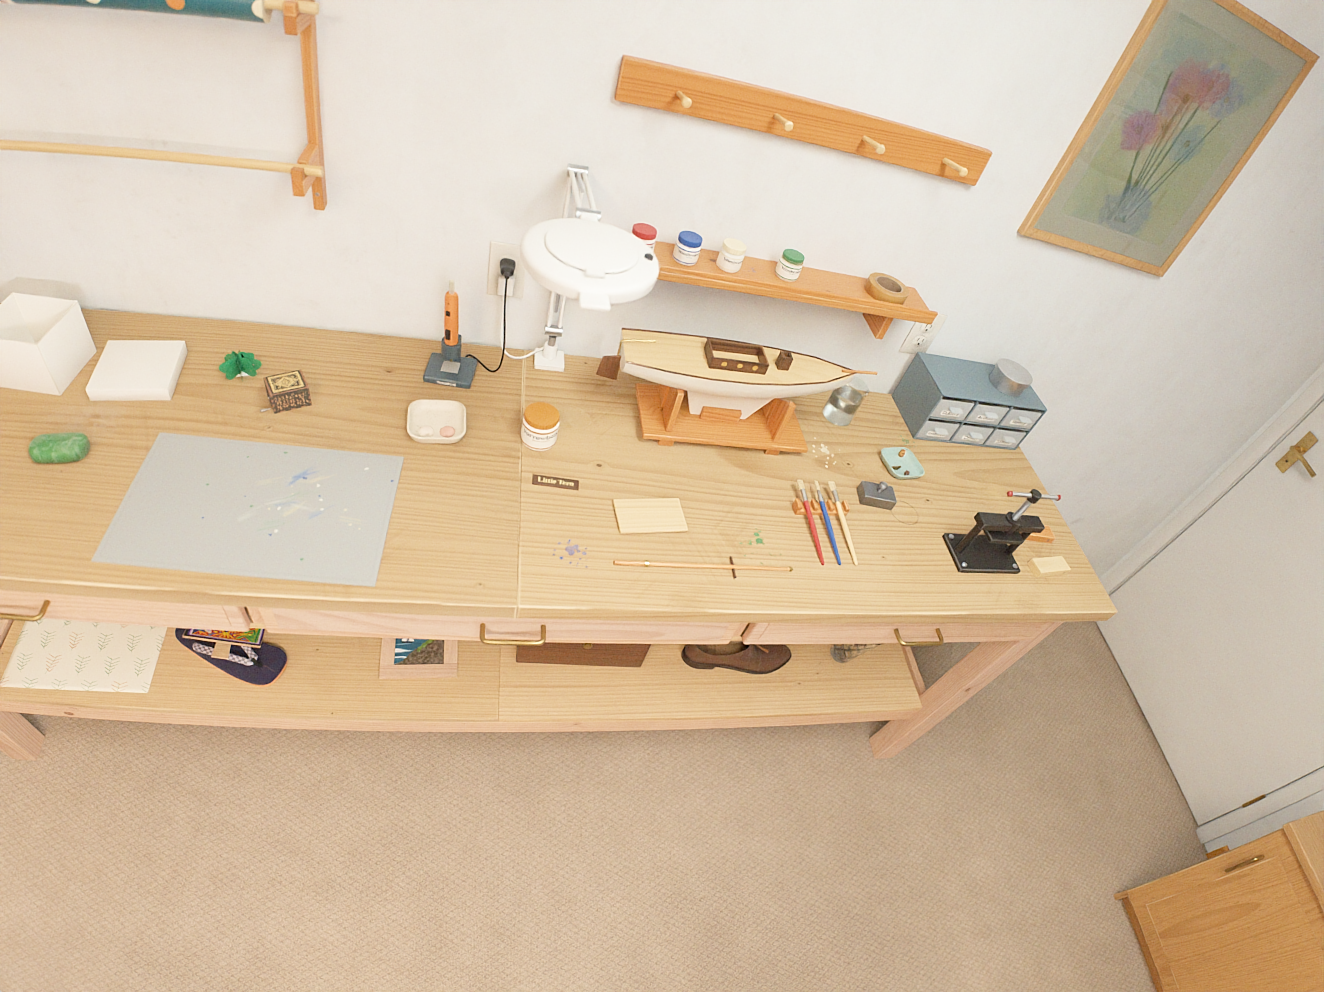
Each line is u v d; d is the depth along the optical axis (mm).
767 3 977
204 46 910
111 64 900
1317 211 1341
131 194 1055
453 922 1420
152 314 1209
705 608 1070
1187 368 1696
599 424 1297
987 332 1528
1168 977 1542
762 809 1767
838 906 1632
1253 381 1769
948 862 1770
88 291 1171
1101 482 2045
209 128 1001
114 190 1044
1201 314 1553
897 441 1493
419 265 1243
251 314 1267
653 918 1524
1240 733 1911
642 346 1211
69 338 1032
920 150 1164
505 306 1221
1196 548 2145
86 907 1228
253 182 1079
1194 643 2117
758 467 1323
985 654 1540
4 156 961
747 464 1321
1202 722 2049
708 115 1084
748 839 1703
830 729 1977
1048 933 1680
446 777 1633
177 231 1119
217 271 1189
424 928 1396
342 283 1248
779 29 1007
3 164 970
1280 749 1774
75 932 1191
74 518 897
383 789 1575
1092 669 2379
